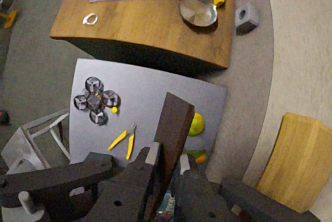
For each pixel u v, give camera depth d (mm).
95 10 364
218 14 433
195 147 494
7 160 402
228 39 459
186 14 407
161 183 79
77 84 389
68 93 1187
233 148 387
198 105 466
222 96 475
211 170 476
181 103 80
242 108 380
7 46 851
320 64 127
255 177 271
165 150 90
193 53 450
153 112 446
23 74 1021
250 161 306
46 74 1098
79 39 406
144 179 52
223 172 404
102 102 394
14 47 900
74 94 393
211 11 408
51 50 1059
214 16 402
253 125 323
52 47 1054
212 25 439
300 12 142
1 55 843
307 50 155
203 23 422
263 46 297
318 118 137
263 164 259
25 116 1115
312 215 54
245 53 381
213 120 486
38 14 897
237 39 425
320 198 82
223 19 440
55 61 1095
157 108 446
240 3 385
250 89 352
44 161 478
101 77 400
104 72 398
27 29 903
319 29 105
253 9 290
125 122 438
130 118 438
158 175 91
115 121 432
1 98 970
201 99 464
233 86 439
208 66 571
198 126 410
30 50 987
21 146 417
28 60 1006
